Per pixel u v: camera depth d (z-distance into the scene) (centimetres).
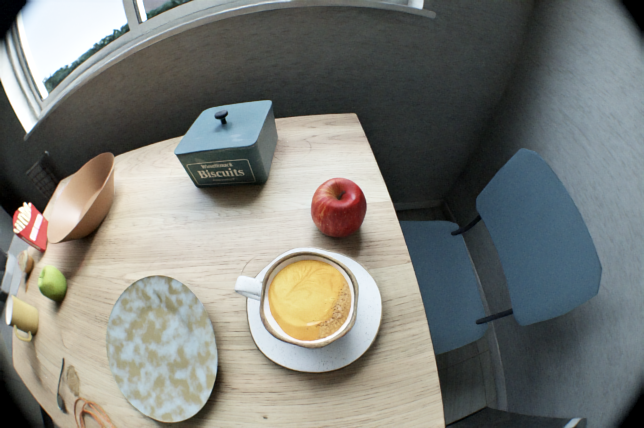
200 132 31.4
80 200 32.7
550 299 26.7
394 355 20.7
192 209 33.1
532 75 41.9
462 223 103.6
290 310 18.0
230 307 24.1
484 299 82.9
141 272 26.0
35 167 39.3
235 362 20.1
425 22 41.5
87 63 34.7
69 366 12.5
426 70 55.2
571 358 27.5
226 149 28.5
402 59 52.4
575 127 31.8
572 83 27.0
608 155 21.6
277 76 54.7
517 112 55.3
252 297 21.0
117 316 19.8
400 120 72.2
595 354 18.0
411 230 64.0
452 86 59.6
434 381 18.3
